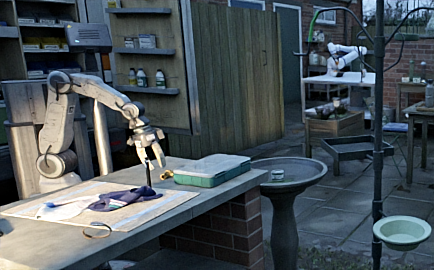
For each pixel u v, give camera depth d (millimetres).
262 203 3503
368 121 7209
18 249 1114
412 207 3493
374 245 1304
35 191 1753
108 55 3674
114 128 3804
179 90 3390
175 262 1857
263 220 3174
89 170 1877
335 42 10766
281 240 2156
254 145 5077
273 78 5263
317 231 3012
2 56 3219
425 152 4544
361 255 2685
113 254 1160
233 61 4613
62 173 1625
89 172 1878
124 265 2054
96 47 1706
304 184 1971
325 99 9606
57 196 1473
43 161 1592
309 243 2832
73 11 3489
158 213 1351
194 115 3449
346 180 4128
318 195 3714
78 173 1847
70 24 1674
